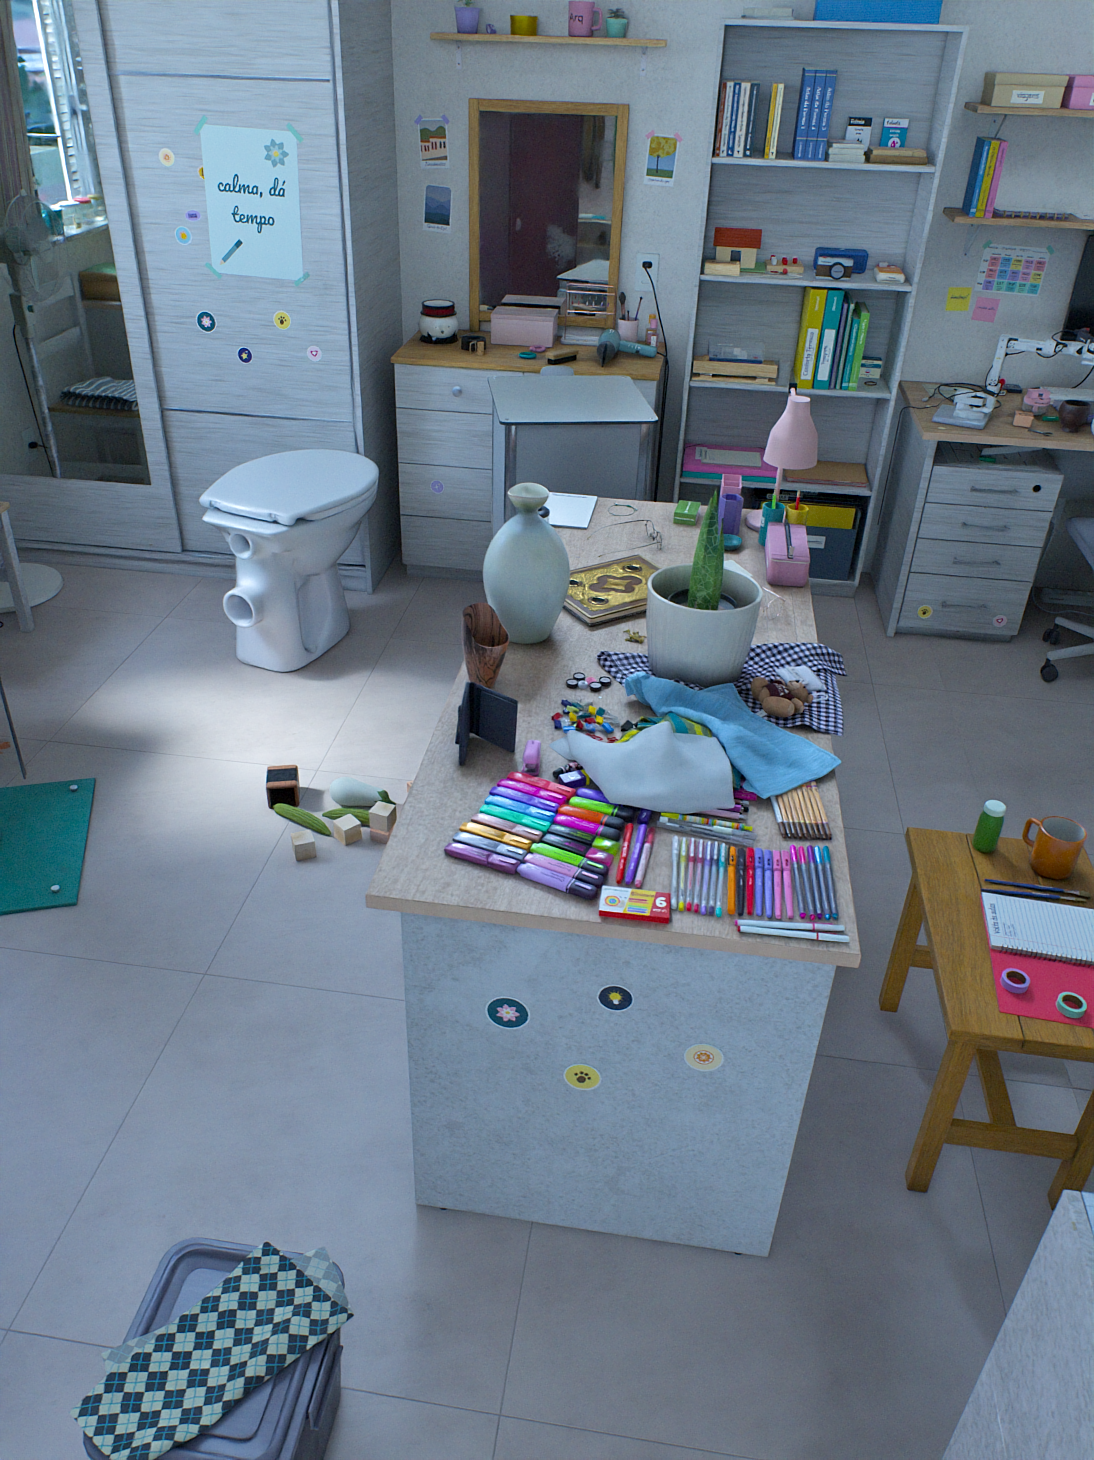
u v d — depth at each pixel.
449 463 3.904
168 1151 2.077
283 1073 2.235
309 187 3.400
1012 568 3.695
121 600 3.984
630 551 2.599
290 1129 2.124
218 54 3.245
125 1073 2.226
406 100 3.720
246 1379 1.434
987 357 3.874
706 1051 1.675
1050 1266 1.062
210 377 3.766
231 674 3.563
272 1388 1.448
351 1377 1.742
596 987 1.640
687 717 1.906
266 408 3.795
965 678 3.660
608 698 2.037
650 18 3.497
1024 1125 2.174
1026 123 3.496
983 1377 1.214
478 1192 1.944
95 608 3.927
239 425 3.842
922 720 3.432
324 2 3.136
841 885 1.611
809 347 3.682
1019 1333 1.123
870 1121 2.173
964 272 3.744
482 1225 1.966
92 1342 1.778
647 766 1.758
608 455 3.089
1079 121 3.473
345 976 2.464
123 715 3.342
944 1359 1.789
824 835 1.699
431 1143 1.891
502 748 1.889
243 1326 1.508
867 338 3.881
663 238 3.827
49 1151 2.070
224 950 2.522
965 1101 2.219
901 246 3.713
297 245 3.495
